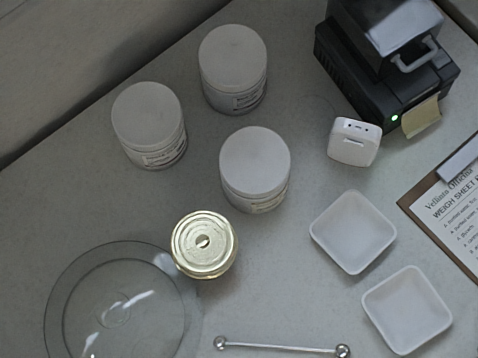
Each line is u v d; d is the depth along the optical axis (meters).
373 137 0.992
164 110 1.030
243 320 1.043
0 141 1.098
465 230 1.064
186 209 1.091
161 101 1.034
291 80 1.145
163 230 1.083
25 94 1.047
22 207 1.100
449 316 1.014
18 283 1.068
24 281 1.069
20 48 0.960
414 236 1.069
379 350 1.025
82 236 1.085
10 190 1.109
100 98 1.148
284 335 1.035
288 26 1.172
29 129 1.125
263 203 1.031
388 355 1.023
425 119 1.096
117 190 1.103
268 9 1.181
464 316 1.035
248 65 1.045
